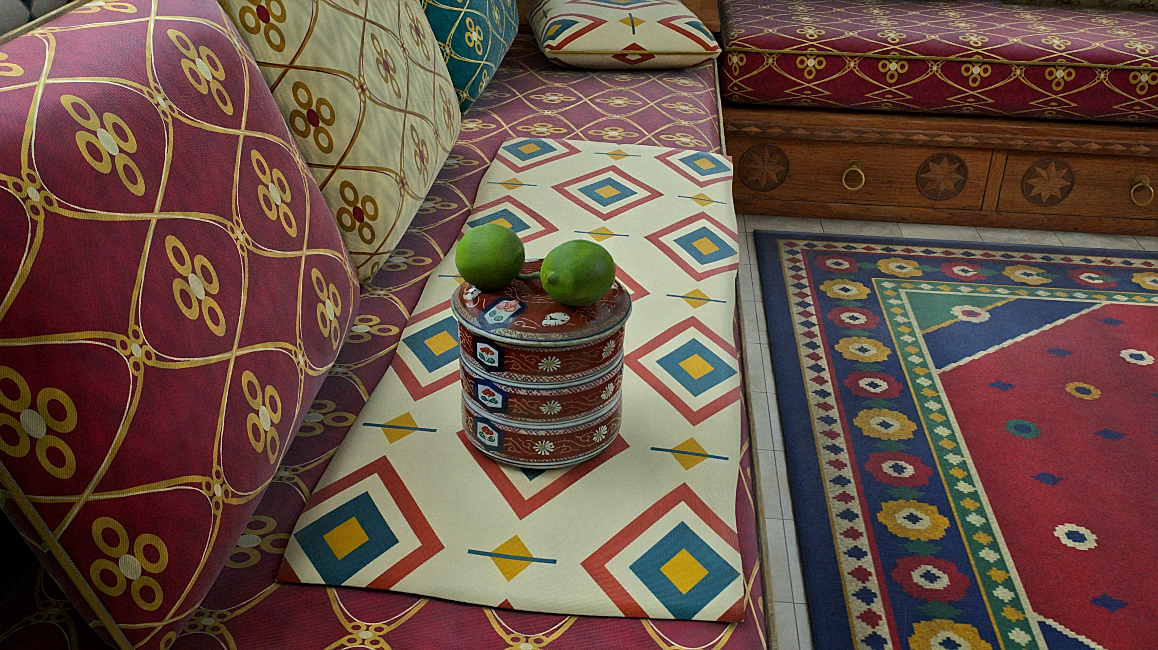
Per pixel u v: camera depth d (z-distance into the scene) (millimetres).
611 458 1127
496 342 1040
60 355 777
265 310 1010
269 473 983
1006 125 2830
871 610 1640
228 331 943
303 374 1062
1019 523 1833
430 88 1663
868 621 1619
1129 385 2241
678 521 1048
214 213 973
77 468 793
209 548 875
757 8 3067
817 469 1954
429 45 1721
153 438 833
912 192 2944
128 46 958
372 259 1433
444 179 1818
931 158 2898
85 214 814
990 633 1604
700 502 1077
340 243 1235
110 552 817
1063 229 2957
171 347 864
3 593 988
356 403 1213
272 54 1320
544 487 1083
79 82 875
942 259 2766
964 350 2353
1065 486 1928
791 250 2791
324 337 1126
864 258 2759
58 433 782
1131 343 2400
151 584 838
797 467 1958
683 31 2398
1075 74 2766
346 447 1135
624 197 1760
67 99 849
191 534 857
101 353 802
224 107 1048
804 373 2250
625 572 982
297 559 986
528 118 2118
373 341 1336
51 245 780
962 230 2950
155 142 920
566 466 1112
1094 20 3030
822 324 2441
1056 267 2741
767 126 2875
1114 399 2191
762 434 2059
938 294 2589
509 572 978
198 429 874
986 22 2956
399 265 1524
